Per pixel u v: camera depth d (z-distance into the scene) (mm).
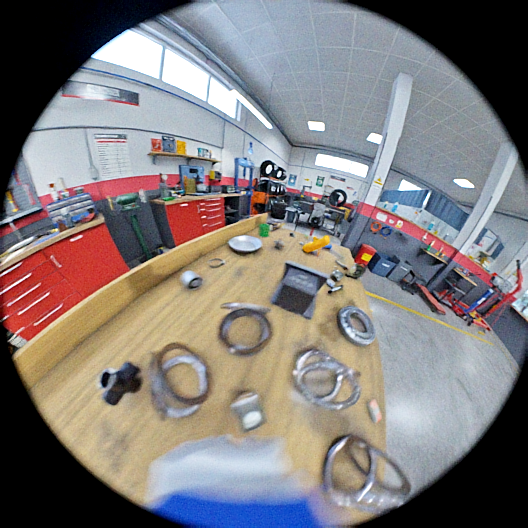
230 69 927
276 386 162
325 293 373
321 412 126
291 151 5469
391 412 417
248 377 170
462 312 1101
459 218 1486
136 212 1030
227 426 101
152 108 697
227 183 2815
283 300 290
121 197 859
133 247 1386
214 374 163
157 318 216
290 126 3511
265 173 3869
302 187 6143
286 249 592
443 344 791
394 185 4124
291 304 285
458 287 1211
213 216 2117
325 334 256
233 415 116
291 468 58
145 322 199
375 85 782
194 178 1834
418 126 1087
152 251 1698
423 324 1122
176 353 173
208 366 171
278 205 4163
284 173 4456
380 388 145
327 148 4695
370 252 2016
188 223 1678
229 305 192
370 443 68
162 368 95
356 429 95
